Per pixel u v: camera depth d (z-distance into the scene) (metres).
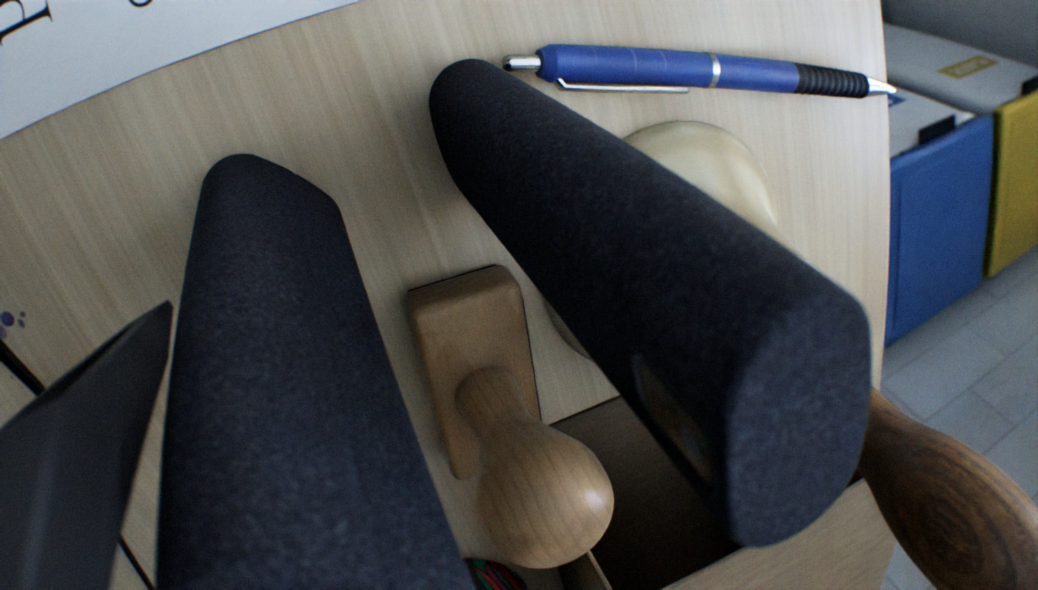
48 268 0.153
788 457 0.074
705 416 0.071
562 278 0.106
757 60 0.186
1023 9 0.879
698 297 0.072
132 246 0.160
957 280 0.891
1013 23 0.916
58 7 0.125
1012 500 0.101
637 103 0.188
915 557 0.113
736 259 0.072
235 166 0.150
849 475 0.082
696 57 0.178
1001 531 0.098
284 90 0.156
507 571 0.257
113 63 0.137
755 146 0.208
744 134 0.205
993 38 0.980
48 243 0.151
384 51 0.160
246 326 0.092
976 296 0.982
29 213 0.145
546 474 0.147
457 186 0.178
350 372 0.098
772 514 0.079
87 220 0.152
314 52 0.154
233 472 0.066
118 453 0.063
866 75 0.210
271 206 0.136
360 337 0.111
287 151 0.163
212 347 0.086
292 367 0.089
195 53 0.143
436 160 0.178
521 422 0.169
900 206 0.772
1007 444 0.753
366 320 0.120
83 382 0.065
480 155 0.133
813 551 0.191
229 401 0.077
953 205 0.811
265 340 0.091
